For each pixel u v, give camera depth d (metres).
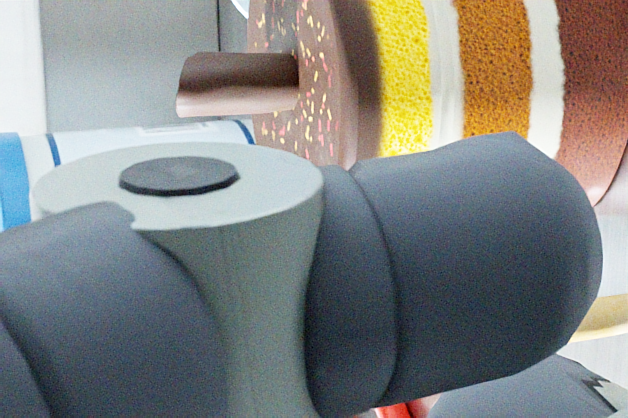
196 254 0.074
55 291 0.066
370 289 0.081
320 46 0.263
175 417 0.070
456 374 0.088
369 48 0.251
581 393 0.111
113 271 0.069
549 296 0.088
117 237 0.072
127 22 0.625
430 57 0.255
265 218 0.075
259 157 0.088
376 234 0.082
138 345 0.068
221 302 0.075
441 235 0.084
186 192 0.079
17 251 0.068
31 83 0.640
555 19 0.266
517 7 0.264
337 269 0.080
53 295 0.066
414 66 0.254
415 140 0.259
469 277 0.084
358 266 0.081
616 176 0.288
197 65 0.274
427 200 0.085
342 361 0.081
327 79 0.260
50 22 0.611
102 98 0.632
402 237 0.083
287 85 0.279
